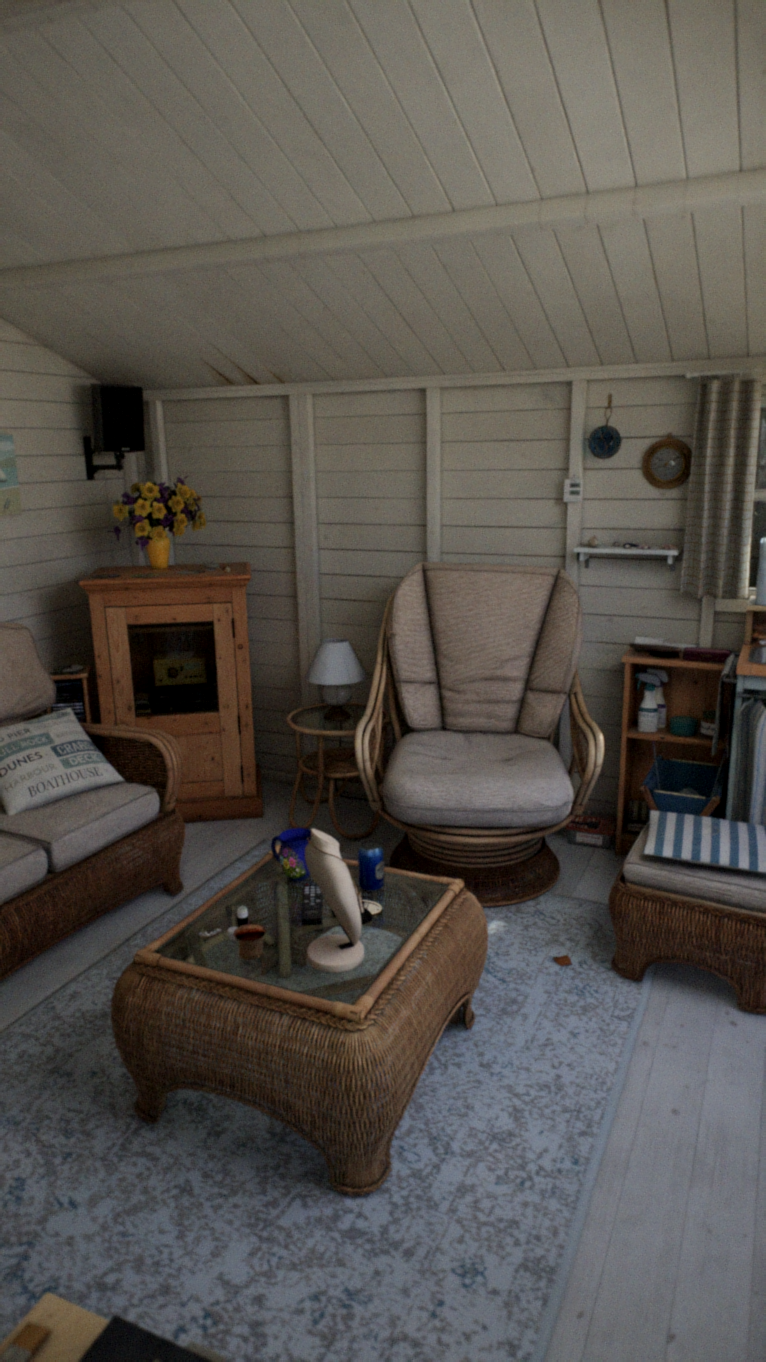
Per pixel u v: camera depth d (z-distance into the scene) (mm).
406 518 3766
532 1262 1758
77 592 4059
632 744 3514
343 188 2451
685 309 2817
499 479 3560
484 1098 2193
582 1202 1893
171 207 2652
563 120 2095
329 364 3559
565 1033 2428
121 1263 1774
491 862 3120
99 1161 2025
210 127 2285
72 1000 2616
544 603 3395
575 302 2860
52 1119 2155
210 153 2385
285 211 2591
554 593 3388
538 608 3391
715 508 3206
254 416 3953
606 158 2199
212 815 3865
